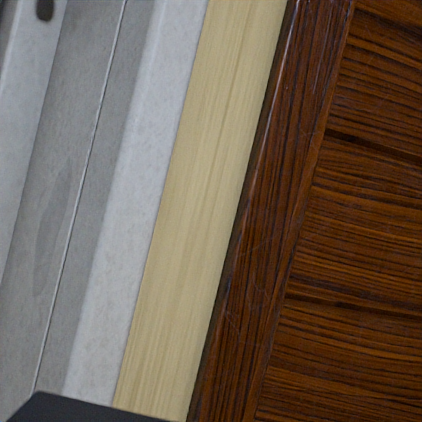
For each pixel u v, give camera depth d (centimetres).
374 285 62.8
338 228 60.3
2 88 54.2
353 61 58.8
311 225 59.1
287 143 55.7
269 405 59.5
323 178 59.0
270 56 55.3
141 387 54.0
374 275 62.6
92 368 47.5
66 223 50.2
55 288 50.0
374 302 63.0
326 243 60.0
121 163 46.8
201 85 53.0
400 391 65.7
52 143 53.5
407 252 64.0
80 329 47.1
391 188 62.2
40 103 55.5
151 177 47.6
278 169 55.6
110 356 47.9
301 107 55.8
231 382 56.2
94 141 49.3
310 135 56.5
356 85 59.2
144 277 53.0
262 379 57.4
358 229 61.2
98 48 50.9
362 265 61.9
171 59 47.2
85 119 50.6
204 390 55.2
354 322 62.3
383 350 64.2
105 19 50.8
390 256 63.2
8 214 55.5
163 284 53.7
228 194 55.2
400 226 63.2
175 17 46.9
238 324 55.8
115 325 47.8
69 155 51.4
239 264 55.1
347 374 62.7
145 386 54.1
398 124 61.7
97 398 47.9
